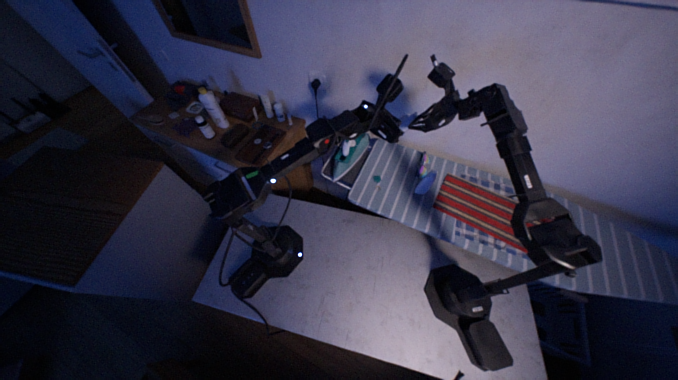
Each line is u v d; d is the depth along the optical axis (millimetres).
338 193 1731
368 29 706
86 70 1538
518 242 713
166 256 1193
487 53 616
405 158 926
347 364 1241
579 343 1131
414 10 614
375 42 727
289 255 764
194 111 1240
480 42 604
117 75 1324
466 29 595
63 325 1391
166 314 1406
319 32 786
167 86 1624
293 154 462
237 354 1281
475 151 878
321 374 1220
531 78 615
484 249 709
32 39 2347
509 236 725
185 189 1262
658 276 649
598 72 545
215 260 806
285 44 888
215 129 1178
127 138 2317
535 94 640
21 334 1371
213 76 1274
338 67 861
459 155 928
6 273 830
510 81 642
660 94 527
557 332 1261
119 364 1273
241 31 922
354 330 675
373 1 641
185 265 1347
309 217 889
